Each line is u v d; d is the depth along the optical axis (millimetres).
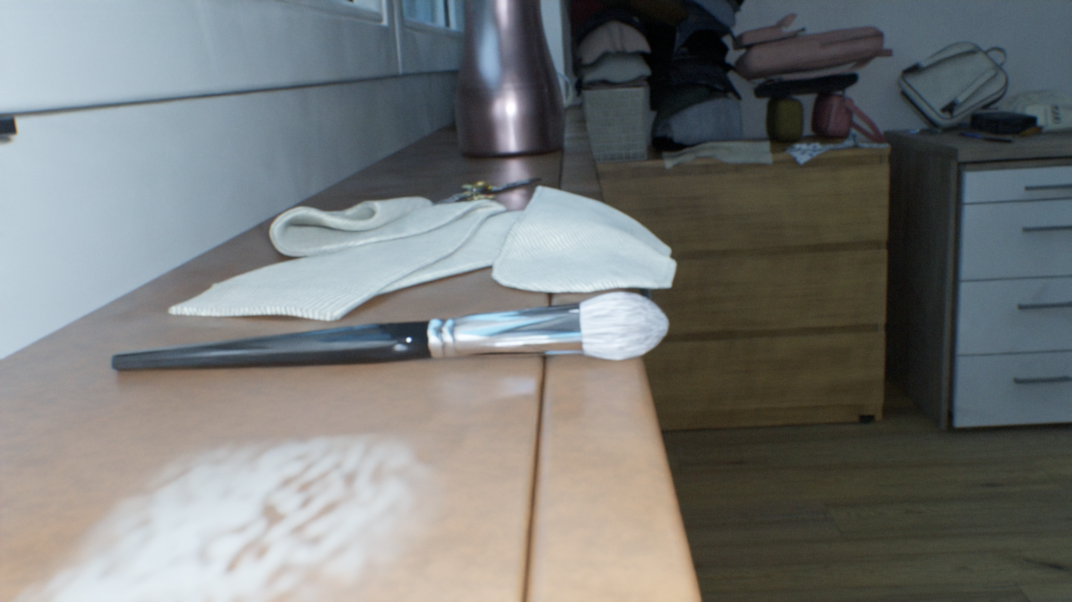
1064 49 2990
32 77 335
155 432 260
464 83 959
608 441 234
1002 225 2521
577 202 515
